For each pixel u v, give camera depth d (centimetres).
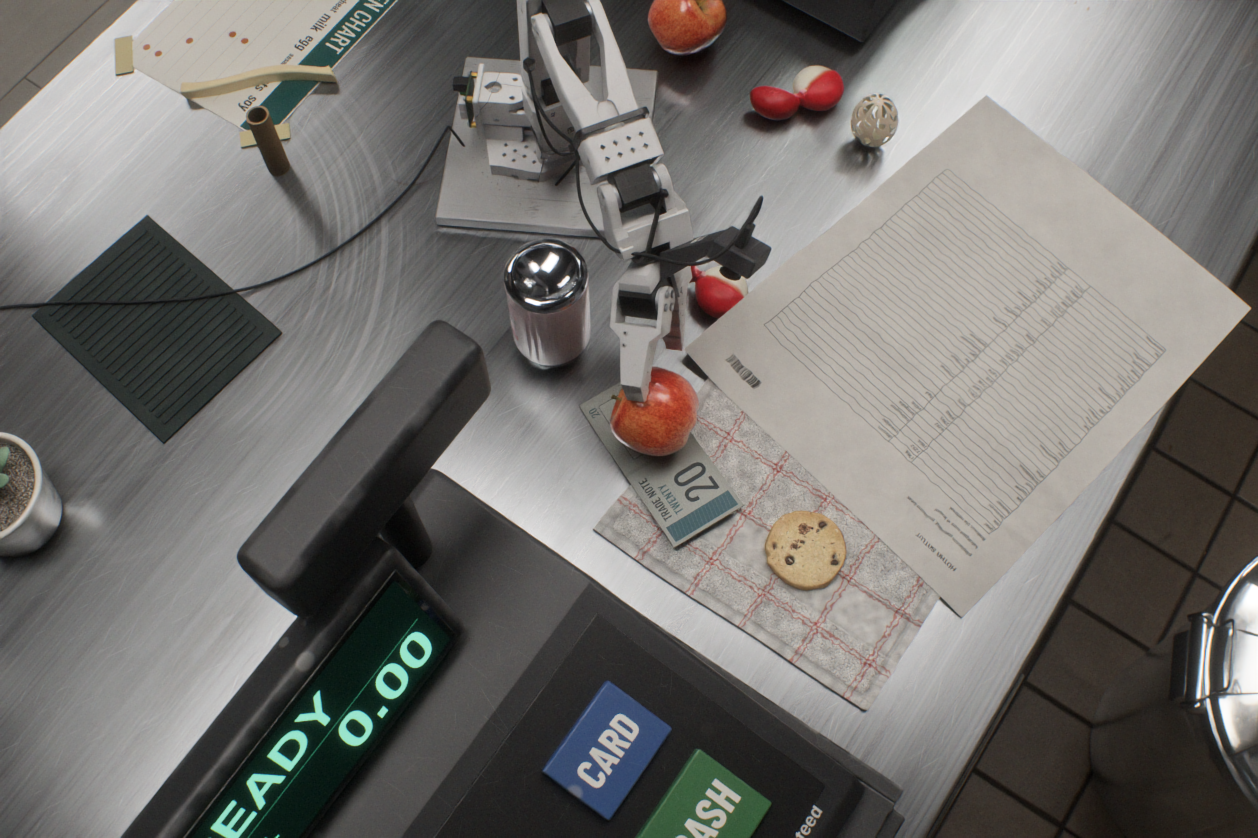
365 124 117.2
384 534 73.5
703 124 117.2
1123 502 198.9
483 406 105.4
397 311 109.0
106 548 100.2
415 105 118.1
